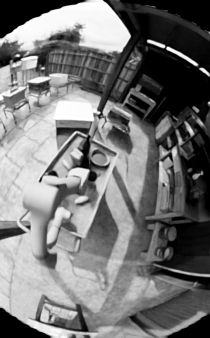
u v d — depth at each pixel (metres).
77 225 0.622
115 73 1.054
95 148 0.960
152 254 1.198
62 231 1.156
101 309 0.562
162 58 1.368
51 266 0.156
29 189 0.141
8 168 1.132
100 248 1.228
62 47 1.833
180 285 0.532
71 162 0.807
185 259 0.840
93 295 0.747
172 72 1.671
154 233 1.382
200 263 0.563
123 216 1.586
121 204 1.668
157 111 3.227
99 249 1.216
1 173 1.035
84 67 2.456
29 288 0.407
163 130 2.634
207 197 1.081
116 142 2.264
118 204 1.648
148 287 1.012
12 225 0.510
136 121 3.147
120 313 0.525
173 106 2.746
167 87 2.249
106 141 2.162
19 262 0.619
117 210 1.596
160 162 2.178
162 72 1.845
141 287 0.998
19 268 0.556
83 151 0.746
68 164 0.753
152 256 1.180
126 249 1.339
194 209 1.111
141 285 1.025
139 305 0.698
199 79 1.281
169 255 1.075
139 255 1.345
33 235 0.138
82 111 1.031
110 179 1.796
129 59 2.445
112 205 1.603
